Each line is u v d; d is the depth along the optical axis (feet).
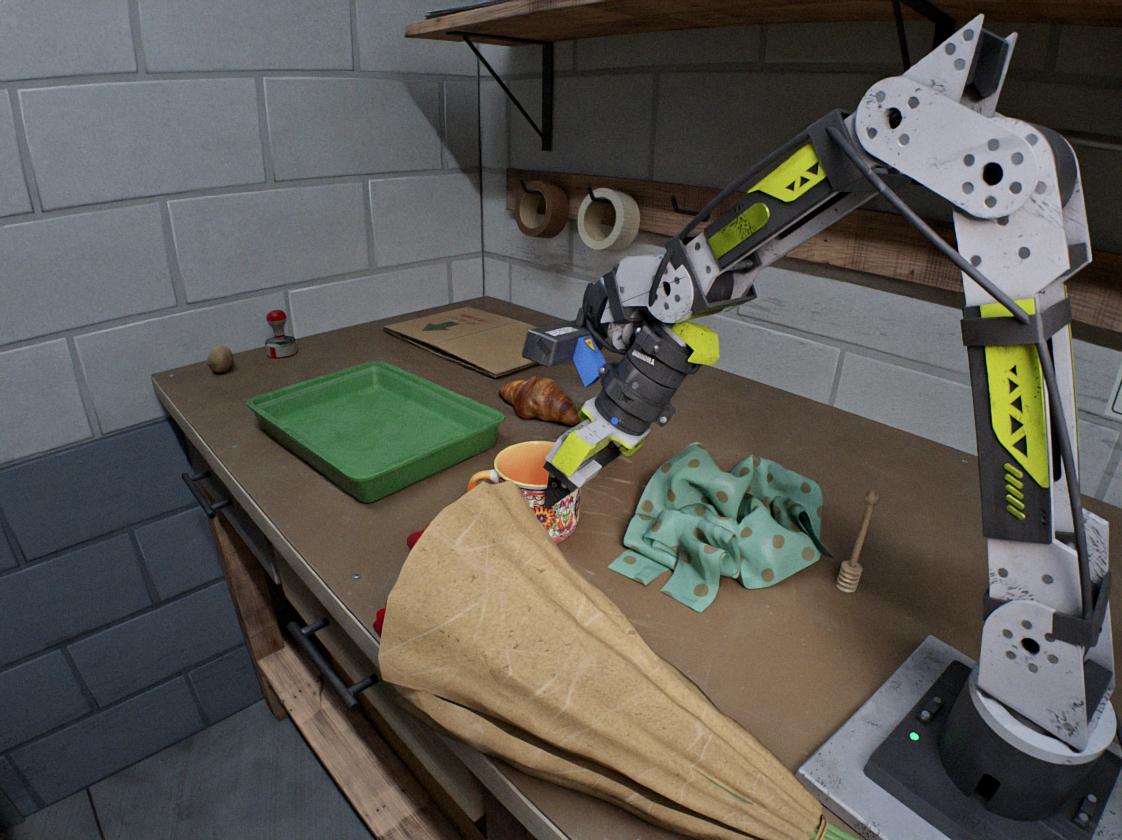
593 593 1.381
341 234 4.137
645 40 3.357
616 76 3.580
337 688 1.982
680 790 1.132
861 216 2.749
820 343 3.166
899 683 1.503
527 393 2.940
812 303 3.129
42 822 3.694
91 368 3.321
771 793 1.114
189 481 3.116
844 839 1.100
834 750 1.336
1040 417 0.950
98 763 4.011
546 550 1.408
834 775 1.277
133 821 3.816
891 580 1.945
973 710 1.145
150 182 3.231
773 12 2.524
